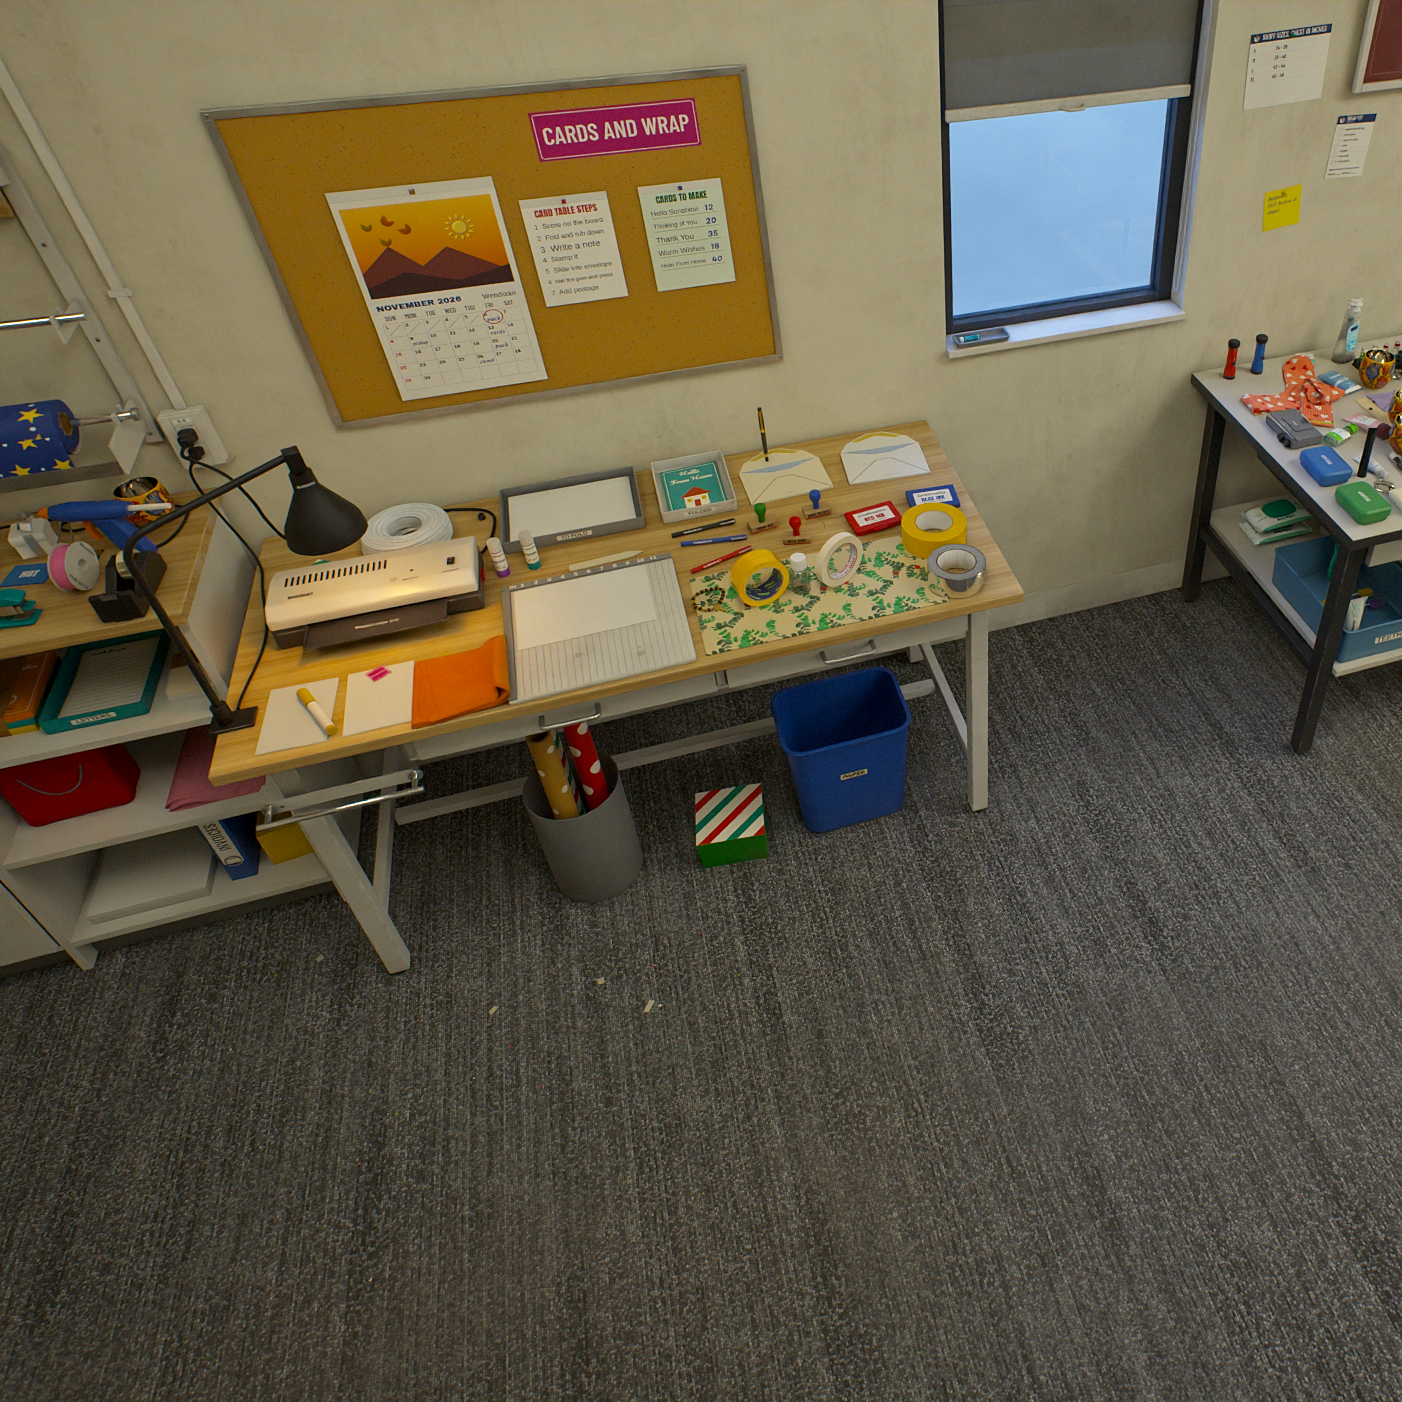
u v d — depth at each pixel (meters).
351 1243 2.074
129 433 2.128
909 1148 2.200
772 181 2.341
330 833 2.179
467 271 2.233
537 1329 1.970
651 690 2.186
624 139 2.187
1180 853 2.730
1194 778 2.908
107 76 1.886
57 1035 2.378
